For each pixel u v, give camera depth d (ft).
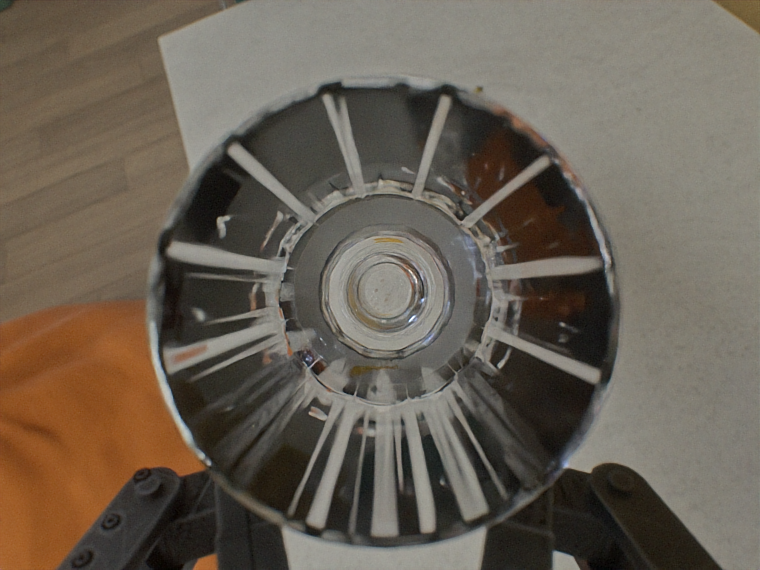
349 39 2.501
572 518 0.358
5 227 6.000
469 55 2.275
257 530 0.313
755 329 1.477
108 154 6.280
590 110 1.987
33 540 3.023
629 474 0.362
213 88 2.526
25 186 6.292
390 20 2.509
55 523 3.108
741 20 2.133
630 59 2.073
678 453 1.363
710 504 1.295
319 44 2.529
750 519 1.265
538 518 0.334
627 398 1.454
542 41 2.226
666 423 1.404
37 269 5.570
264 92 2.434
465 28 2.369
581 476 0.381
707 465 1.337
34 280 5.497
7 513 3.029
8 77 7.587
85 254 5.536
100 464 3.256
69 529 3.124
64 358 3.350
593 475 0.362
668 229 1.680
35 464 3.138
